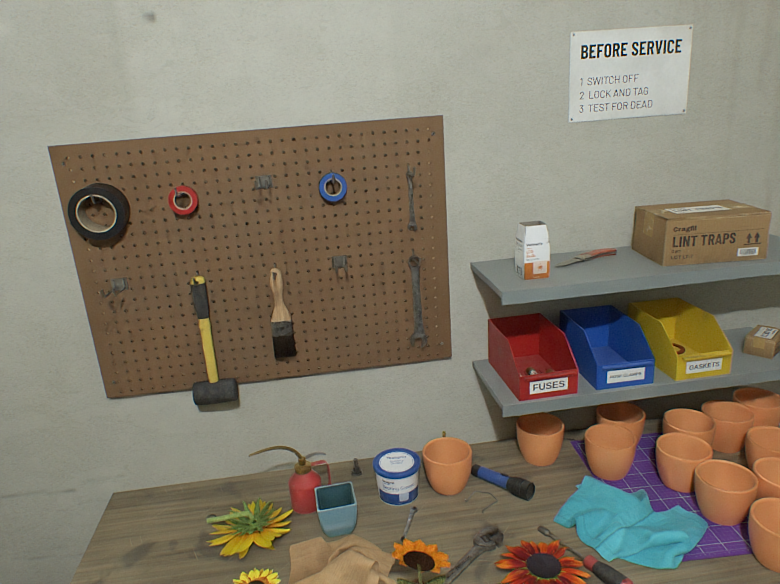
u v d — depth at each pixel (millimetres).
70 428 1475
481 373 1492
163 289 1379
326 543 1236
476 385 1591
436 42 1319
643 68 1394
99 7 1212
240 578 1226
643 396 1374
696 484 1288
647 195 1494
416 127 1345
